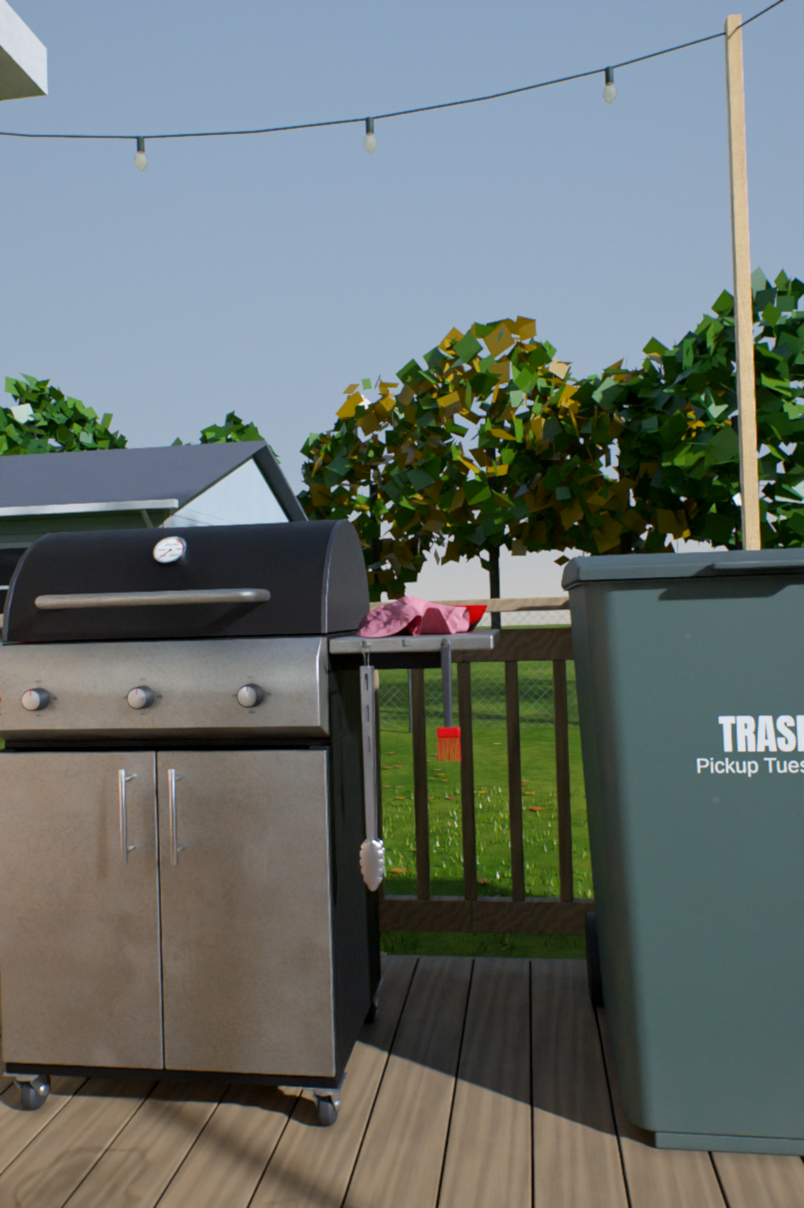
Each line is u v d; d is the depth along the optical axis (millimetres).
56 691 1572
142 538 1748
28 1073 1631
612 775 1487
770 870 1449
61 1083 1768
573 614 1920
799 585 1425
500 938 2849
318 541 1666
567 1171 1444
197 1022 1574
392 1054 1845
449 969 2274
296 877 1551
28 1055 1619
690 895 1468
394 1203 1379
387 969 2286
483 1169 1455
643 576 1440
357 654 1643
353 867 1744
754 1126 1468
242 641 1558
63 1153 1534
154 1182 1448
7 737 1645
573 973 2225
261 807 1561
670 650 1458
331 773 1580
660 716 1464
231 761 1570
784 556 1445
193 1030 1575
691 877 1467
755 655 1439
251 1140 1557
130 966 1593
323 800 1545
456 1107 1640
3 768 1632
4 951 1627
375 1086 1722
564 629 2255
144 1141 1563
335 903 1578
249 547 1676
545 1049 1846
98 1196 1417
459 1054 1863
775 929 1451
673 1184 1404
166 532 1771
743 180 2202
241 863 1565
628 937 1491
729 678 1446
